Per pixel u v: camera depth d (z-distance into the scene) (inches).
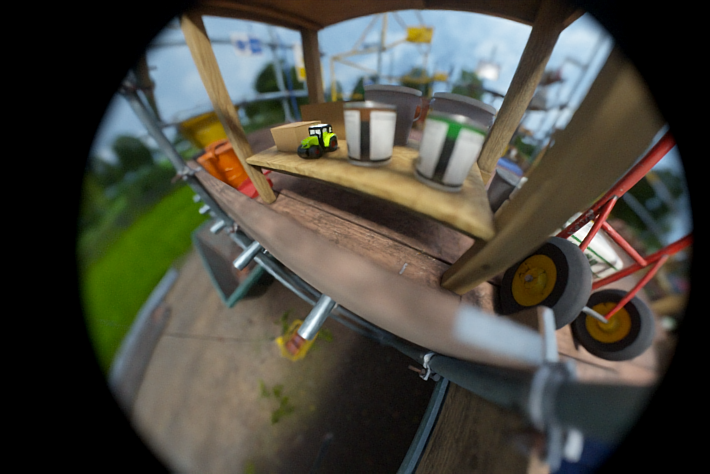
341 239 16.34
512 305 10.03
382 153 9.57
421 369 11.88
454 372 7.61
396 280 4.44
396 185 8.48
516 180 21.36
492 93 57.03
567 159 2.52
